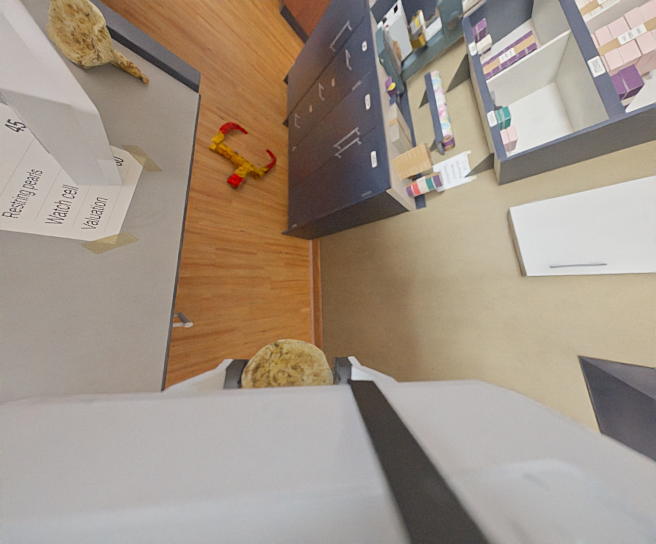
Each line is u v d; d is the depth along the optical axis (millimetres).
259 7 1561
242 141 1226
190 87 248
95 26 157
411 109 1013
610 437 479
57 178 156
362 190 810
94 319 158
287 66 1709
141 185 195
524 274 599
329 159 1009
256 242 1180
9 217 137
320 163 1068
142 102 208
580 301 543
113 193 179
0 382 125
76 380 147
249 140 1268
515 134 564
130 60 206
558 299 573
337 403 60
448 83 884
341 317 1225
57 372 141
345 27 986
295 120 1290
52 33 163
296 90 1404
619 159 521
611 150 519
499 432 50
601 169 541
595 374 504
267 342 1124
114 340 165
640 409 444
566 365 549
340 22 1072
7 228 136
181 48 1034
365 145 826
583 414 519
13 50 87
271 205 1315
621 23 459
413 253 919
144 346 178
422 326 852
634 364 473
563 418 57
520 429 51
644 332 467
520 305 631
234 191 1127
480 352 694
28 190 145
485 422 54
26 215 142
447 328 780
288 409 56
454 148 834
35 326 138
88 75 180
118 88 194
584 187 560
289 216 1271
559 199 534
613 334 498
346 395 64
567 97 575
